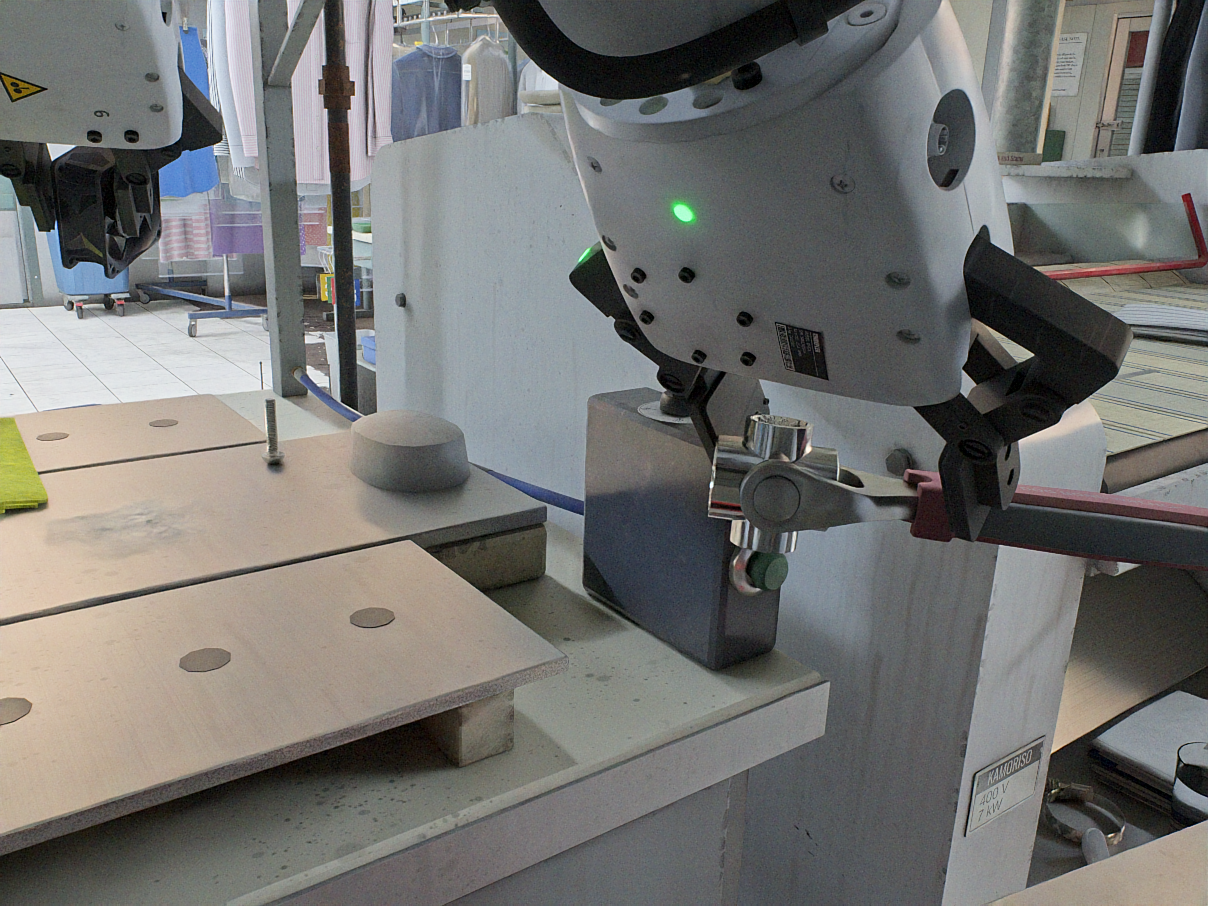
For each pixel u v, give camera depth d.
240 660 0.445
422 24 5.549
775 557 0.524
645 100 0.212
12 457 0.680
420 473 0.664
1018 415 0.261
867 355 0.251
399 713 0.412
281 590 0.515
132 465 0.696
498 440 0.988
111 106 0.426
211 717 0.401
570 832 0.463
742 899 0.780
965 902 0.639
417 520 0.615
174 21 0.424
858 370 0.258
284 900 0.381
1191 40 1.922
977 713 0.585
